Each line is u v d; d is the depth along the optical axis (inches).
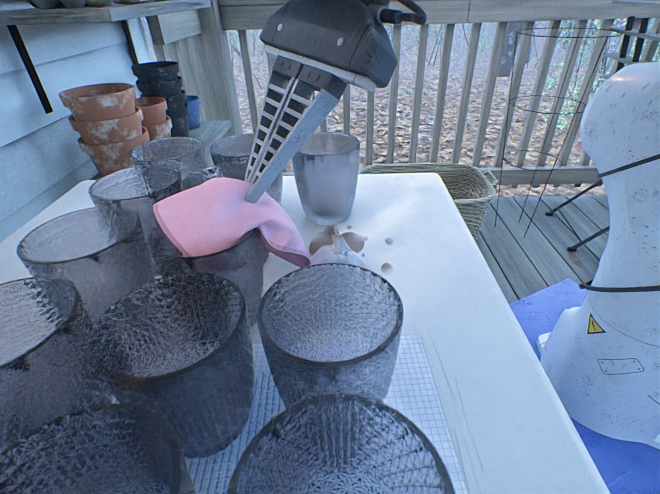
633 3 51.47
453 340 13.00
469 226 63.99
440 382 11.64
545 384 11.52
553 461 9.64
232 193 11.87
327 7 10.45
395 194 22.20
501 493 9.07
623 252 14.80
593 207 78.45
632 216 14.05
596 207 78.42
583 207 78.56
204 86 66.79
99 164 32.54
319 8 10.68
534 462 9.64
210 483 9.38
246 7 62.45
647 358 15.41
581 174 78.62
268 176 11.78
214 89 67.07
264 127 11.95
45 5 27.08
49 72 33.50
